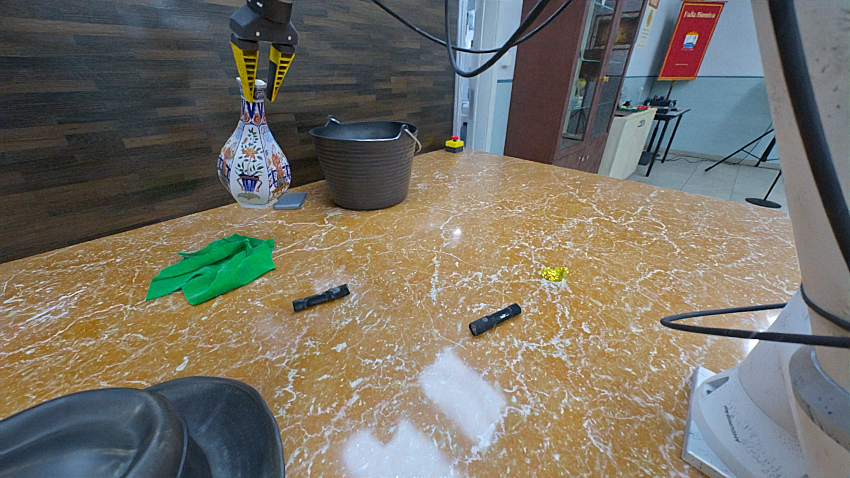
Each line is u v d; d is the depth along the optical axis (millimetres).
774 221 833
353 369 417
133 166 748
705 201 962
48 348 449
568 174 1216
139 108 723
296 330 480
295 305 507
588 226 805
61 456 215
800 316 256
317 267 635
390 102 1262
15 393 386
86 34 630
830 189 109
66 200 685
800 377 173
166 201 819
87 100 660
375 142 763
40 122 623
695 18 3735
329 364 424
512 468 313
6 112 589
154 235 759
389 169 829
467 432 344
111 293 560
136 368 418
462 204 939
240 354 439
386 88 1224
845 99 115
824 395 158
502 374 410
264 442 326
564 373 412
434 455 324
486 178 1169
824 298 147
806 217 143
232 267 600
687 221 833
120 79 685
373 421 355
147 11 681
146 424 254
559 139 1879
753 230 786
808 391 166
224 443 331
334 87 1062
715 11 3733
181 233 769
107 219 745
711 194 3079
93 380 402
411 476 307
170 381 377
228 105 851
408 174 915
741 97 3902
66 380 402
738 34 3754
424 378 405
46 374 410
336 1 973
